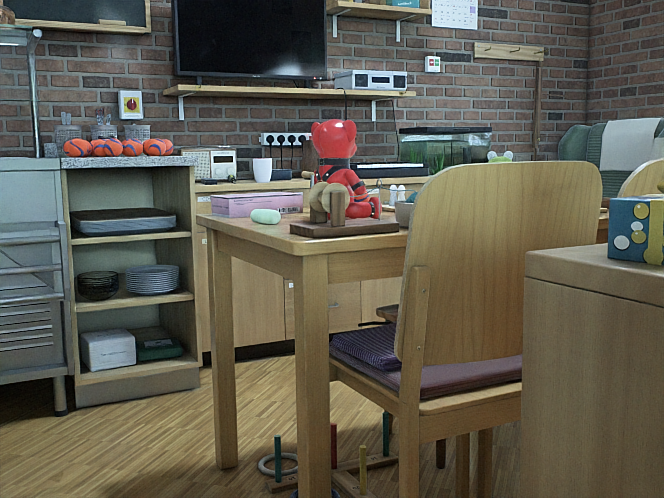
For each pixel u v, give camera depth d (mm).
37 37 2400
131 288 2614
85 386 2497
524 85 4010
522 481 773
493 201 1144
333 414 2397
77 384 2435
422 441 1206
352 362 1427
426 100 3717
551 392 721
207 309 2870
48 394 2645
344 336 1480
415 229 1125
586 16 4159
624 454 642
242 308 2939
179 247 2744
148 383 2599
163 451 2122
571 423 699
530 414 753
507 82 3947
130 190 3067
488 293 1194
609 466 659
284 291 3019
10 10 2518
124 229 2473
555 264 702
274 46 3119
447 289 1167
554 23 4055
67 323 2372
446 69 3753
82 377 2468
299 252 1310
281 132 3372
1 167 2206
